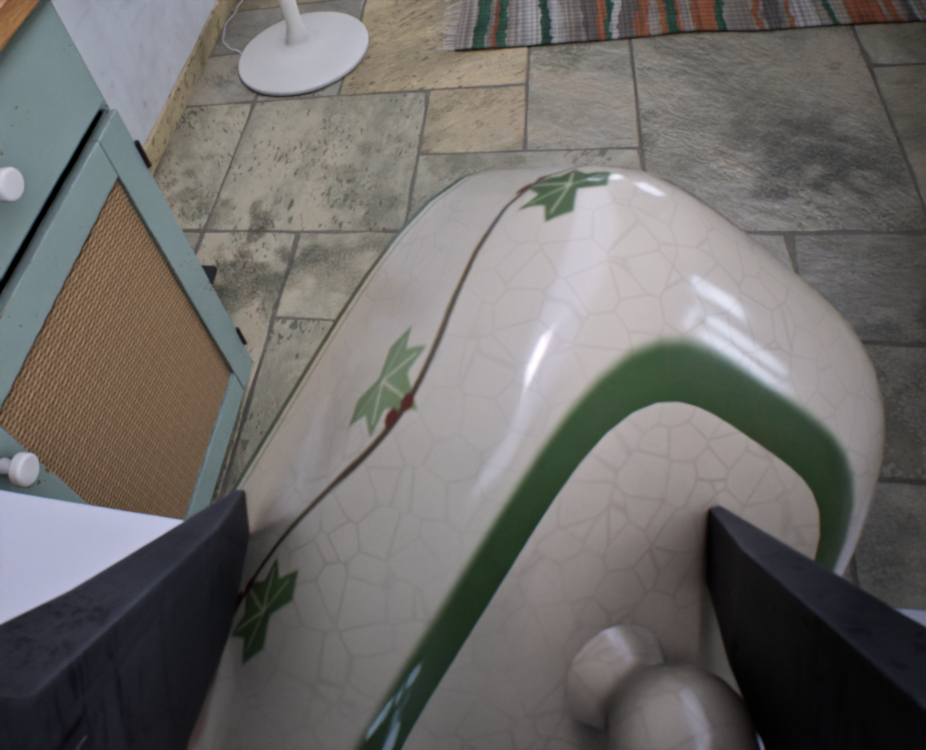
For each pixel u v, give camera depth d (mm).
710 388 101
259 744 100
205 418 1185
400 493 101
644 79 1647
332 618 100
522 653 99
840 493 108
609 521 99
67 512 500
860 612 73
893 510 960
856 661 67
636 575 101
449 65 1886
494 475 97
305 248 1622
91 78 885
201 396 1171
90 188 883
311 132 1874
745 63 1586
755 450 103
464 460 99
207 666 105
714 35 1672
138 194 982
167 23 2042
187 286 1110
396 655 97
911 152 1312
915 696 59
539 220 108
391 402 109
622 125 1577
